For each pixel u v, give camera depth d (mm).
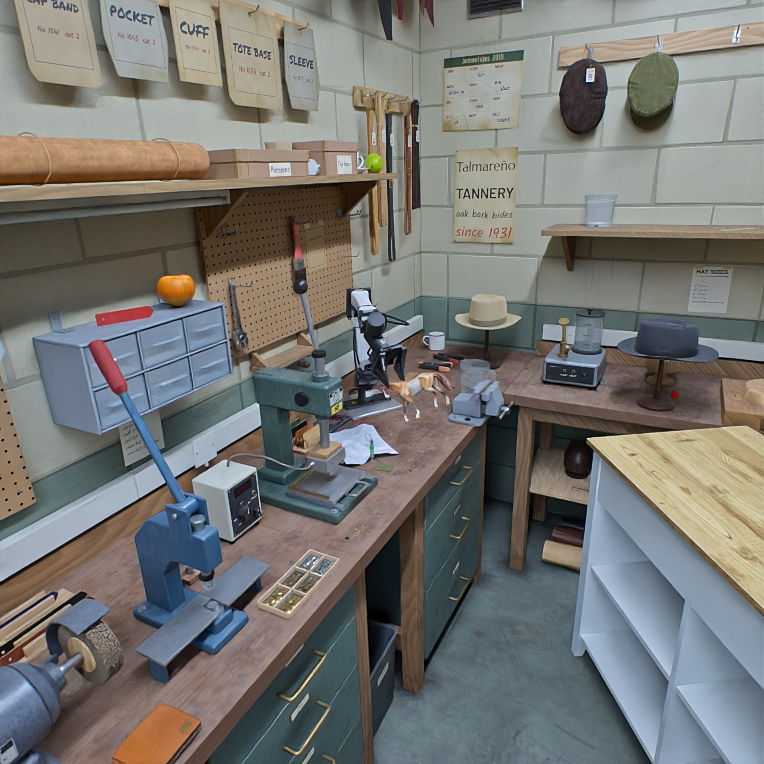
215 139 1585
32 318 1205
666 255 2383
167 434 1580
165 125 1432
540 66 2377
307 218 1972
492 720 1906
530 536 2848
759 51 2035
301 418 2115
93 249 1307
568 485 2500
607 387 2332
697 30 2082
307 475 1626
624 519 1703
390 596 2004
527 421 2345
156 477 1521
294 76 1778
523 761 1770
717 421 1992
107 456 1418
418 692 2018
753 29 2008
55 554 1303
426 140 2705
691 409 2096
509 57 2419
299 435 1894
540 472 2615
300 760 1302
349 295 2121
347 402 2214
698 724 1571
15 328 1177
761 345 2296
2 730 773
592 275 2548
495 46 2433
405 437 1959
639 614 1750
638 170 2332
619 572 1933
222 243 1630
